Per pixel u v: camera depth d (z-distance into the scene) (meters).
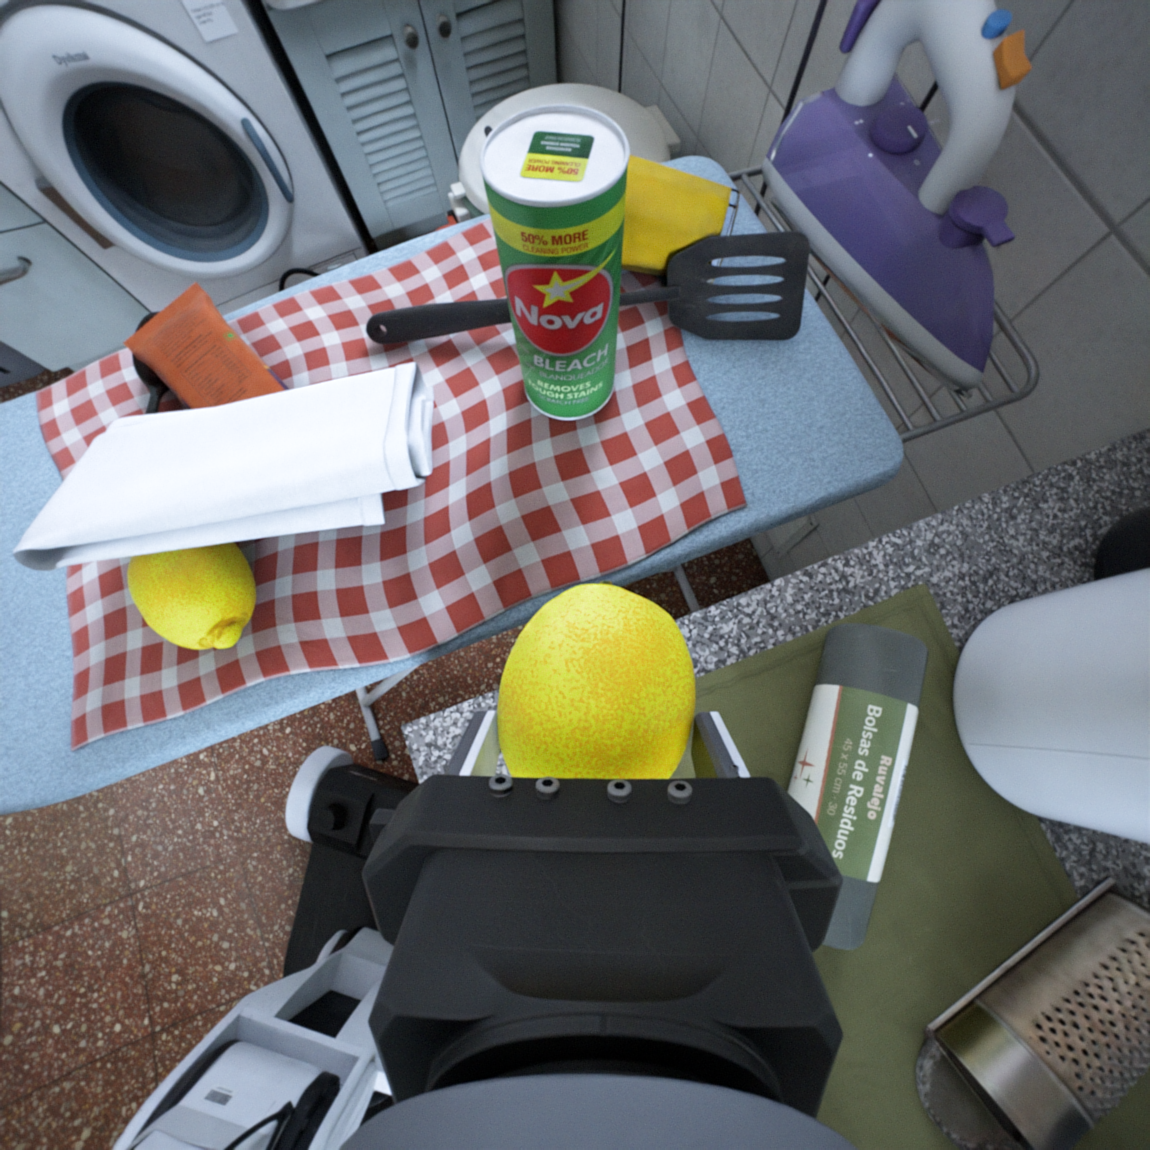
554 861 0.112
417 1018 0.079
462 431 0.374
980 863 0.262
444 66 1.047
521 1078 0.057
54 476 0.383
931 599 0.294
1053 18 0.348
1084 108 0.345
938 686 0.283
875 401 0.372
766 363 0.380
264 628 0.348
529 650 0.190
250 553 0.360
